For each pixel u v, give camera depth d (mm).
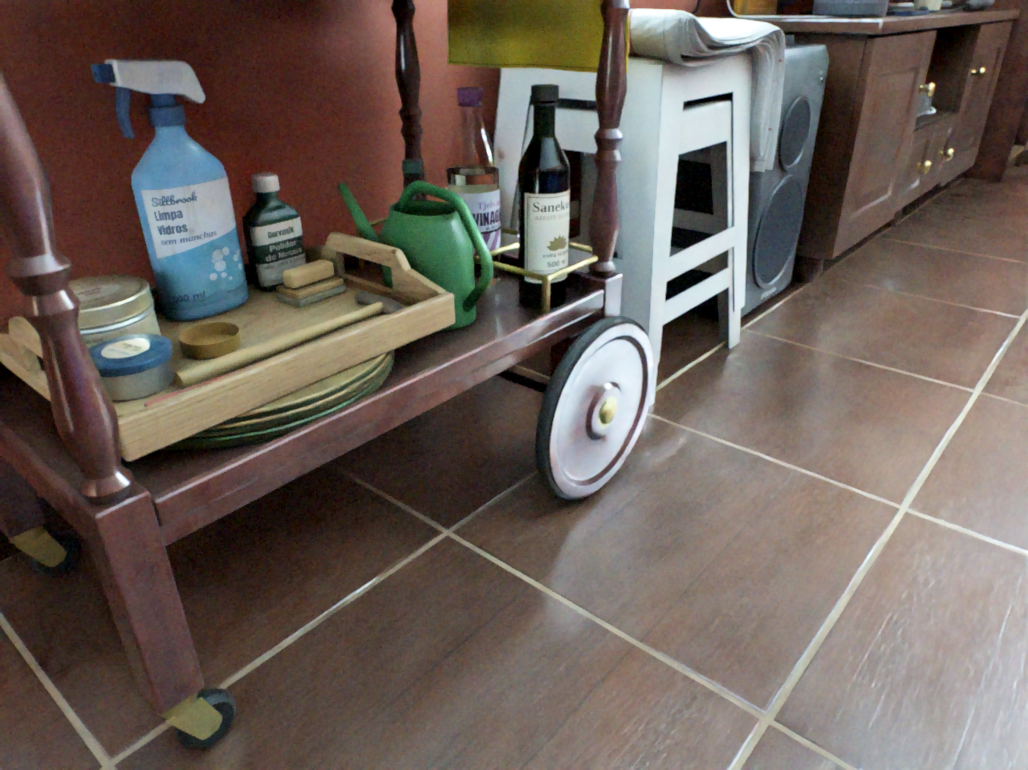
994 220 2207
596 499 992
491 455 1091
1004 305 1601
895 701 703
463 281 853
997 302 1617
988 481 1020
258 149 989
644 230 1097
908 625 788
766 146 1287
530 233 888
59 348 465
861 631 782
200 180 752
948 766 644
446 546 910
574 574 863
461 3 1004
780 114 1342
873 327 1500
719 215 1351
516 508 976
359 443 683
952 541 910
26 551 823
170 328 781
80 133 823
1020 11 2324
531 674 736
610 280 928
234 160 968
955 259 1884
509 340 806
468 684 726
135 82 695
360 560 888
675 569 869
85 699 714
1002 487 1008
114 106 841
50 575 859
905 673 732
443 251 827
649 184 1070
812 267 1709
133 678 736
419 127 1070
